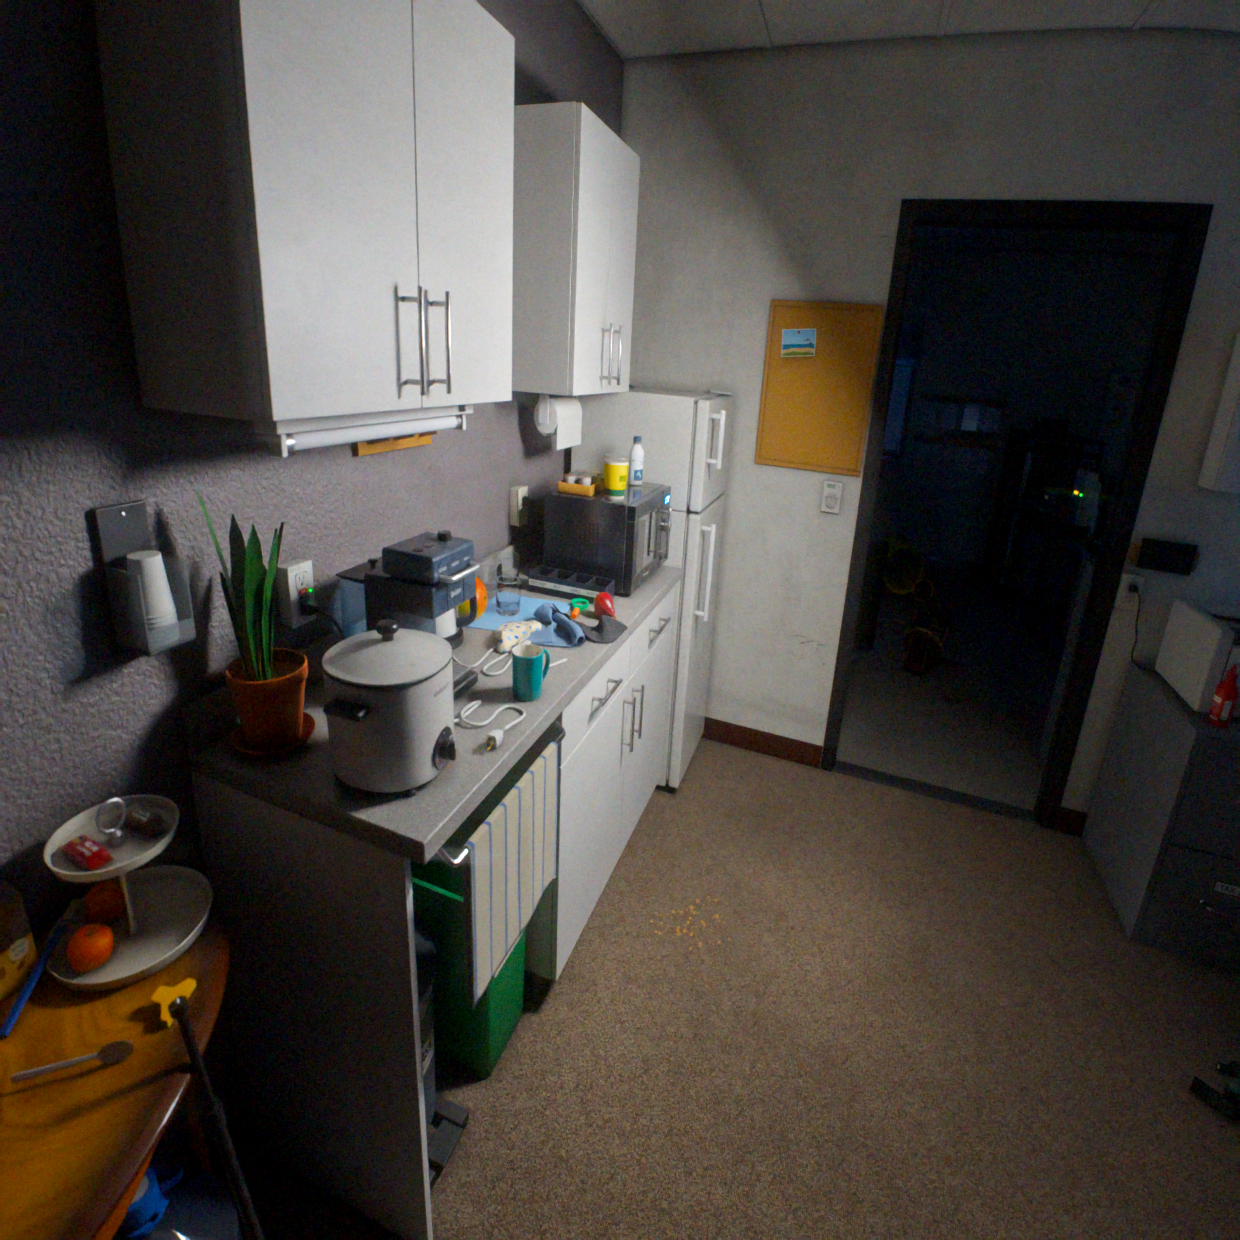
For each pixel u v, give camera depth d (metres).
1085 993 2.179
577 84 2.491
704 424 2.565
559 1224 1.500
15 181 0.906
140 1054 0.909
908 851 2.789
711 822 2.883
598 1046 1.906
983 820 3.021
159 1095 0.862
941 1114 1.787
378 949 1.228
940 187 2.566
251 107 0.914
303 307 1.051
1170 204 2.321
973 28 2.369
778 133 2.724
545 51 2.236
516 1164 1.608
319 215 1.055
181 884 1.191
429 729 1.219
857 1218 1.550
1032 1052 1.972
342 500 1.625
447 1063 1.825
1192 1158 1.706
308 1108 1.462
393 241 1.227
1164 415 2.480
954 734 3.743
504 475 2.382
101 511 1.075
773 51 2.659
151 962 1.039
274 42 0.932
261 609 1.272
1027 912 2.505
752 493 3.126
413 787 1.225
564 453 2.852
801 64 2.635
